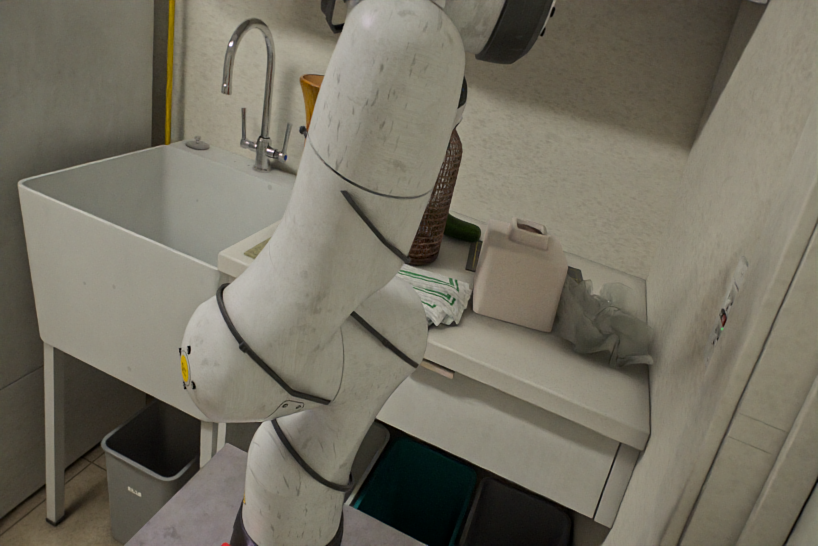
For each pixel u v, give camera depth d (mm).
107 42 1523
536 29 470
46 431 1548
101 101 1557
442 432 1076
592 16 1354
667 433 819
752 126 838
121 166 1567
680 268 1071
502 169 1523
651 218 1432
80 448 1843
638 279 1464
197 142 1748
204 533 803
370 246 472
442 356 1003
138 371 1341
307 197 470
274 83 1678
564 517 1503
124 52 1583
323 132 444
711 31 1283
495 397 1019
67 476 1800
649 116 1371
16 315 1492
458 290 1119
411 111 418
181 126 1827
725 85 1150
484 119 1504
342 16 1556
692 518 614
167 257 1197
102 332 1342
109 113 1592
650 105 1364
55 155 1471
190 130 1820
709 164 1080
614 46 1356
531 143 1480
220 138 1791
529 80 1440
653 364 1065
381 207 453
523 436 1021
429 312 1035
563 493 1025
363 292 499
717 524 606
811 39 677
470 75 1485
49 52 1379
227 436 1278
